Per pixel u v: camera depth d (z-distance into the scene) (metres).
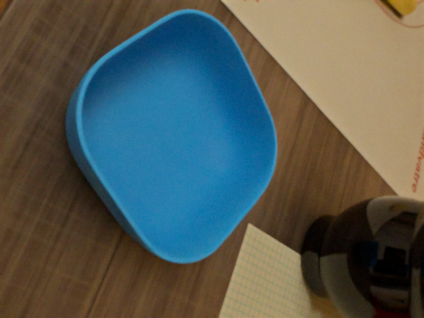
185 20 0.187
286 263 0.284
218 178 0.229
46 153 0.181
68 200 0.187
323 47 0.321
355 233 0.248
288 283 0.285
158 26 0.170
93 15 0.198
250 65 0.268
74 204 0.188
